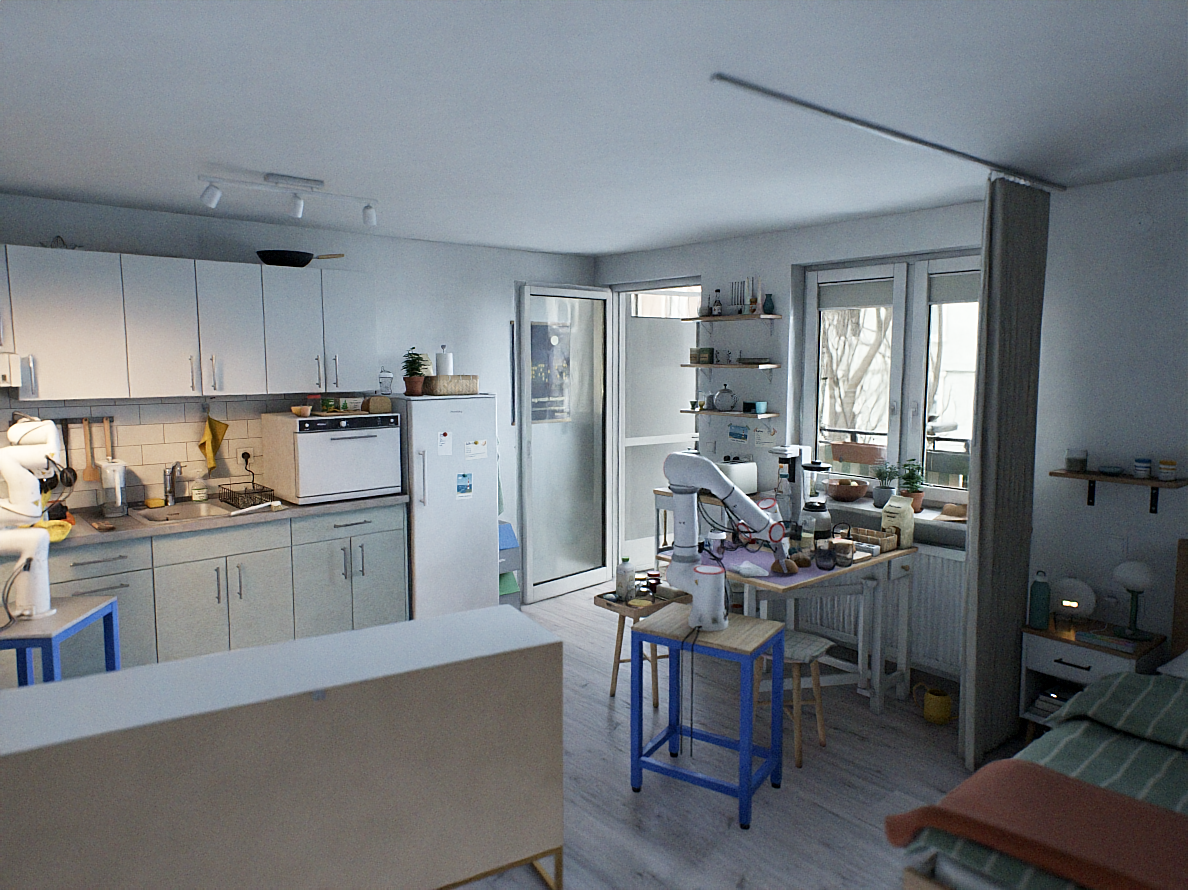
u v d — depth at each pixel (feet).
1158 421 10.801
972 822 6.279
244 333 13.070
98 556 11.297
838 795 10.087
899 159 9.606
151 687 6.843
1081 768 7.412
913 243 13.133
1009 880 5.940
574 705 12.607
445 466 14.651
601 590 18.721
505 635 8.024
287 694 6.669
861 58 6.345
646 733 11.683
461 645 7.754
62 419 12.400
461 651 7.597
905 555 12.358
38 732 6.070
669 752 11.133
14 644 9.017
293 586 13.088
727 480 9.820
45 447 9.609
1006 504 10.655
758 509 10.104
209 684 6.888
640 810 9.735
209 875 6.491
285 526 12.923
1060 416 11.672
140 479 13.235
